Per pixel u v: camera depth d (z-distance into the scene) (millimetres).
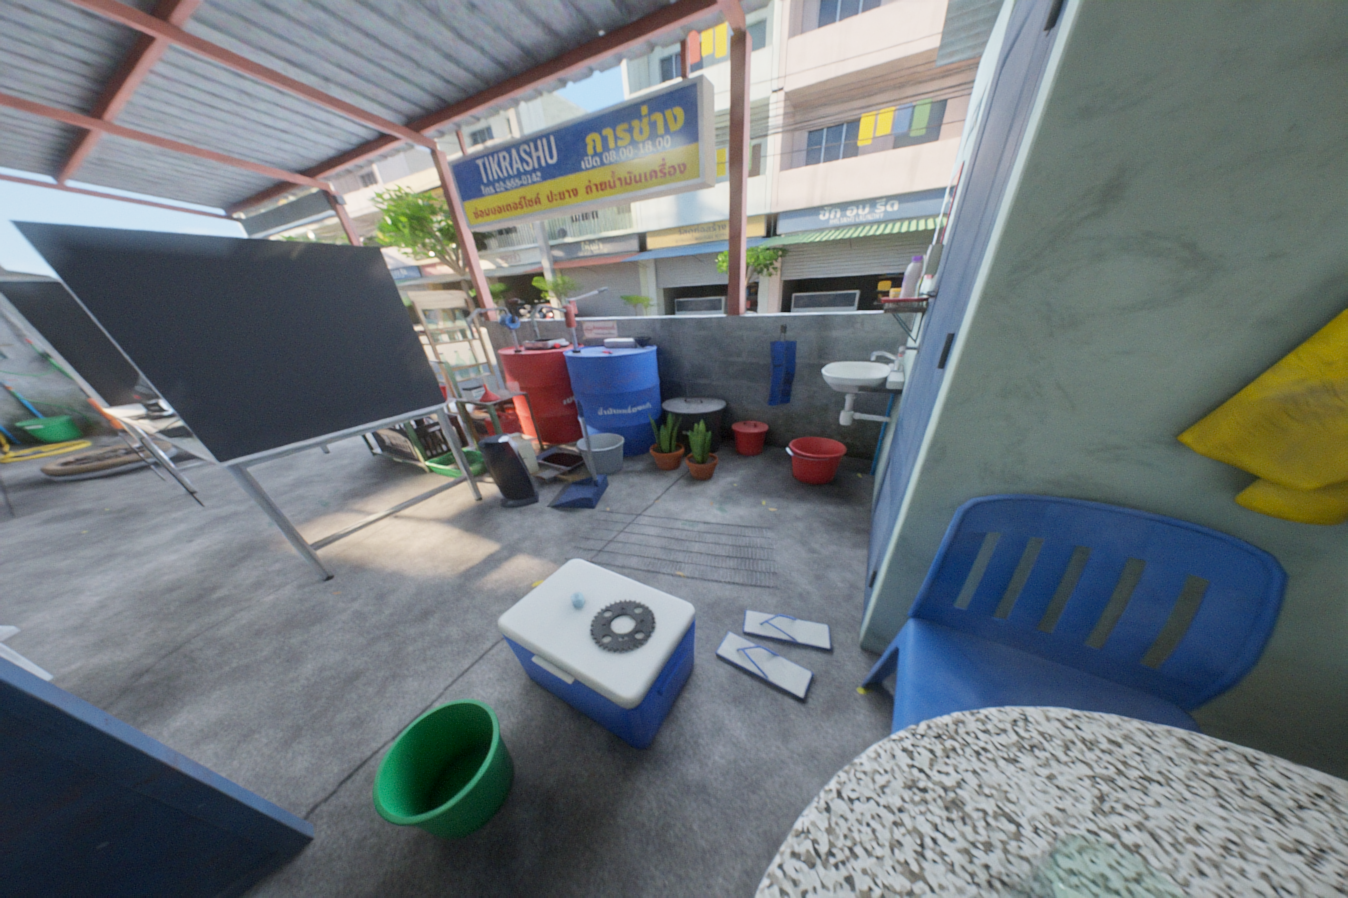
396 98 2225
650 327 2479
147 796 543
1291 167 402
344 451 2803
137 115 2420
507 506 1904
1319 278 428
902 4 6916
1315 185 401
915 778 337
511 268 14435
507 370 2517
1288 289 441
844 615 1183
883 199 8518
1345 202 398
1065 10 456
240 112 2372
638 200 2182
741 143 1767
